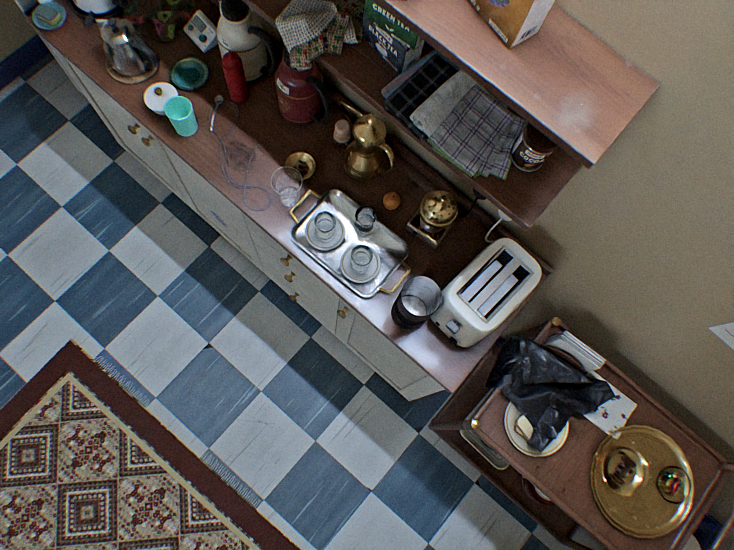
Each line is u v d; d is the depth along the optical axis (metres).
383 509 2.209
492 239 1.612
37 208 2.410
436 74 1.168
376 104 1.166
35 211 2.406
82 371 2.248
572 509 1.563
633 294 1.410
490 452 2.172
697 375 1.487
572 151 0.861
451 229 1.610
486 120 1.153
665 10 0.799
